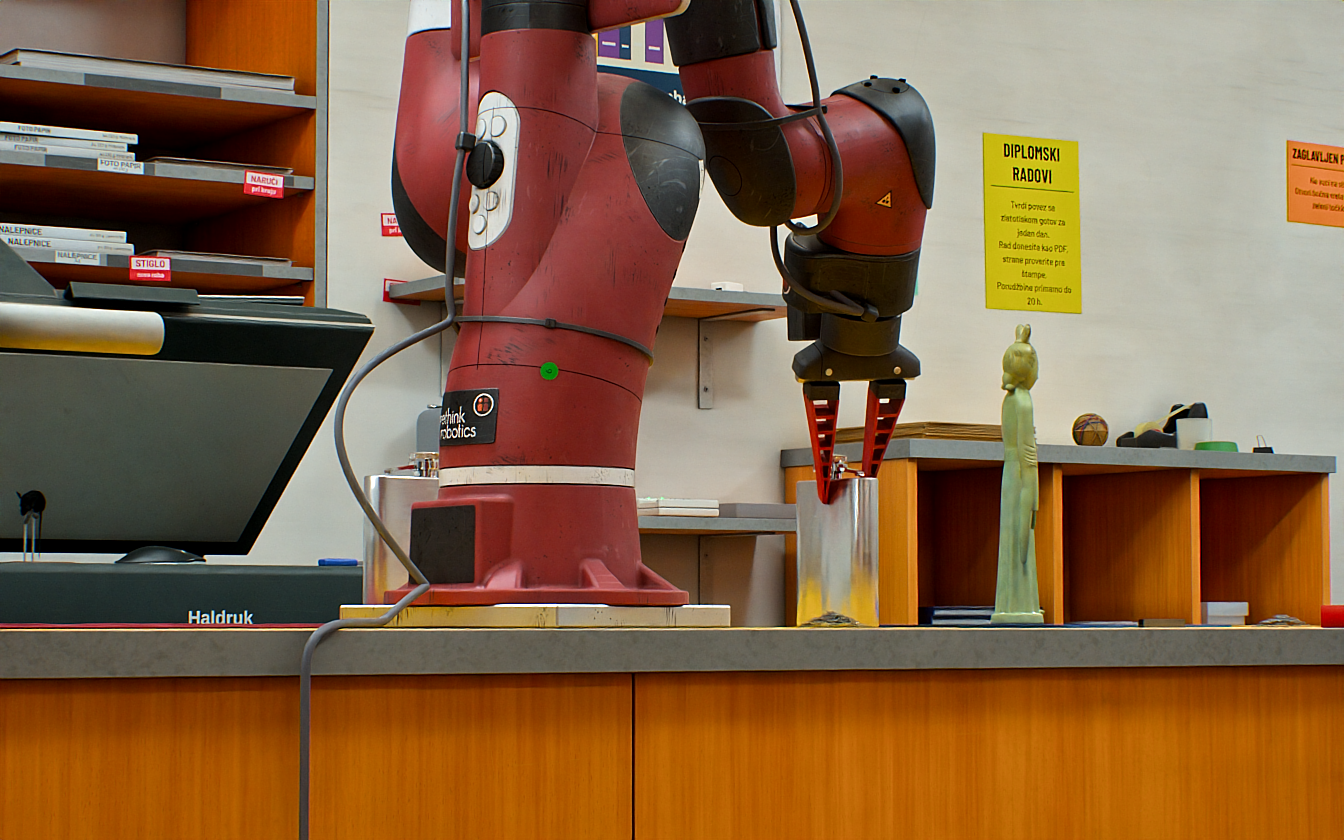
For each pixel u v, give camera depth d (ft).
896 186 7.592
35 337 6.082
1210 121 17.582
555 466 6.602
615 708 6.443
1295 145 17.937
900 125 7.543
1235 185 17.660
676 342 15.482
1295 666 7.524
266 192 14.286
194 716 5.919
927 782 6.882
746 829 6.607
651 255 6.729
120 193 14.556
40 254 13.661
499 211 6.710
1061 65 16.989
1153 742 7.257
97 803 5.800
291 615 11.259
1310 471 16.307
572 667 6.345
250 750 5.979
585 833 6.385
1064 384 16.869
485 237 6.721
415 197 7.305
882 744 6.820
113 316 6.179
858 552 7.929
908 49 16.405
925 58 16.465
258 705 5.994
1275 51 17.897
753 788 6.623
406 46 7.511
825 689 6.743
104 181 14.160
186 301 11.785
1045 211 16.861
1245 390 17.611
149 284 14.572
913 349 16.308
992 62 16.719
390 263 14.612
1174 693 7.302
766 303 14.923
